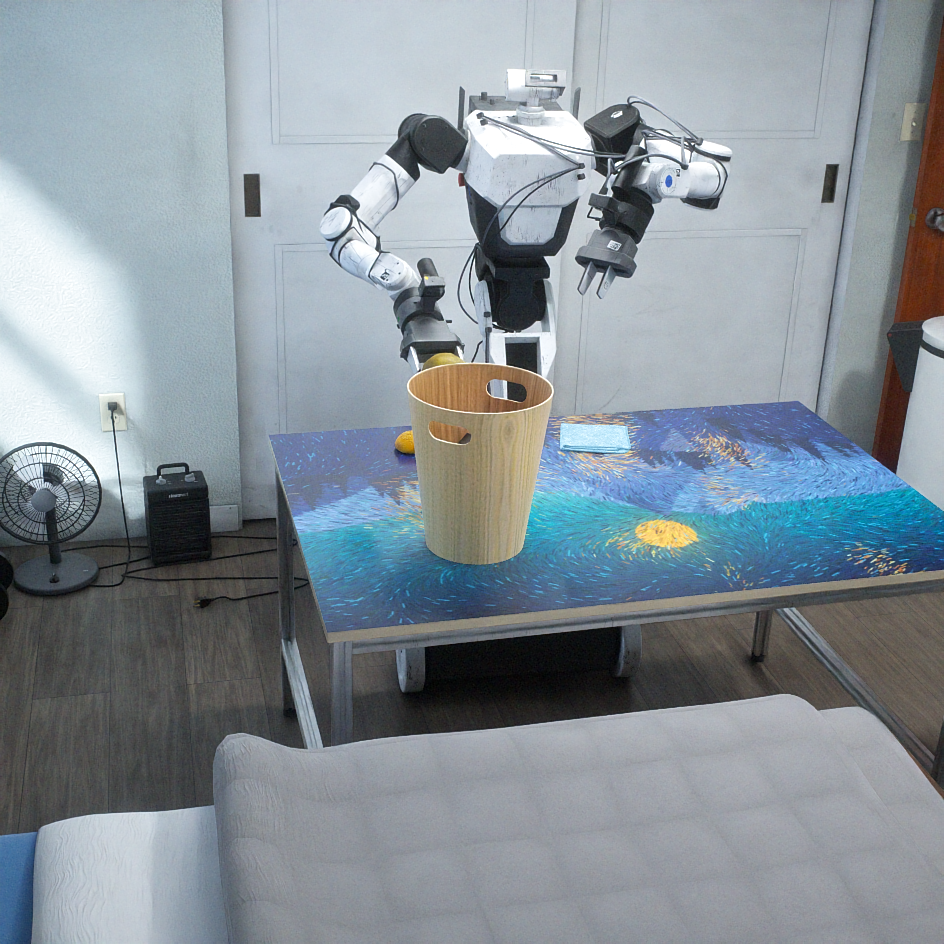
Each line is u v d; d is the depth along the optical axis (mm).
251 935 1510
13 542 3808
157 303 3628
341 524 2442
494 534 2289
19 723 3015
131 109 3408
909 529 2504
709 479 2688
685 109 3842
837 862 1752
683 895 1688
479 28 3572
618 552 2376
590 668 3201
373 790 1841
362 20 3492
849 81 3926
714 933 1627
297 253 3704
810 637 3069
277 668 3267
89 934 1586
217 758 1876
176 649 3331
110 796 2787
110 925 1620
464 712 3120
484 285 3056
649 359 4144
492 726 3072
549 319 3041
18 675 3196
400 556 2333
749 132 3914
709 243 4032
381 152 3646
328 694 3170
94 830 1789
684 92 3820
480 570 2296
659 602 2226
